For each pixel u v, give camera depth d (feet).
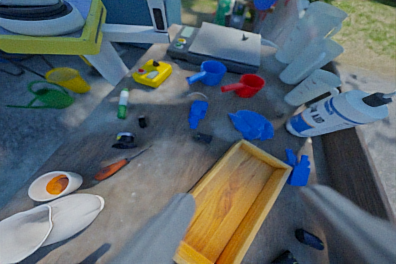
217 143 1.098
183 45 1.483
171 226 0.165
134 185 0.864
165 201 0.847
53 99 3.476
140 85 1.275
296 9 4.101
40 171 0.826
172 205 0.199
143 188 0.863
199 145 1.066
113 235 0.733
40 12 0.637
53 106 3.639
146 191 0.858
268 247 0.810
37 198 0.651
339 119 0.850
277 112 1.370
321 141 1.271
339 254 0.847
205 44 1.435
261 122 1.073
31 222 0.571
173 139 1.058
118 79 1.562
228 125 1.202
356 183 0.909
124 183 0.861
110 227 0.747
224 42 1.512
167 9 3.961
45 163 0.850
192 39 1.569
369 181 0.849
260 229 0.849
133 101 1.176
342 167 1.024
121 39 0.982
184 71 1.463
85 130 0.989
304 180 0.999
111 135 1.000
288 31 4.067
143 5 3.924
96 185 0.833
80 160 0.888
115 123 1.051
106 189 0.831
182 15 7.672
